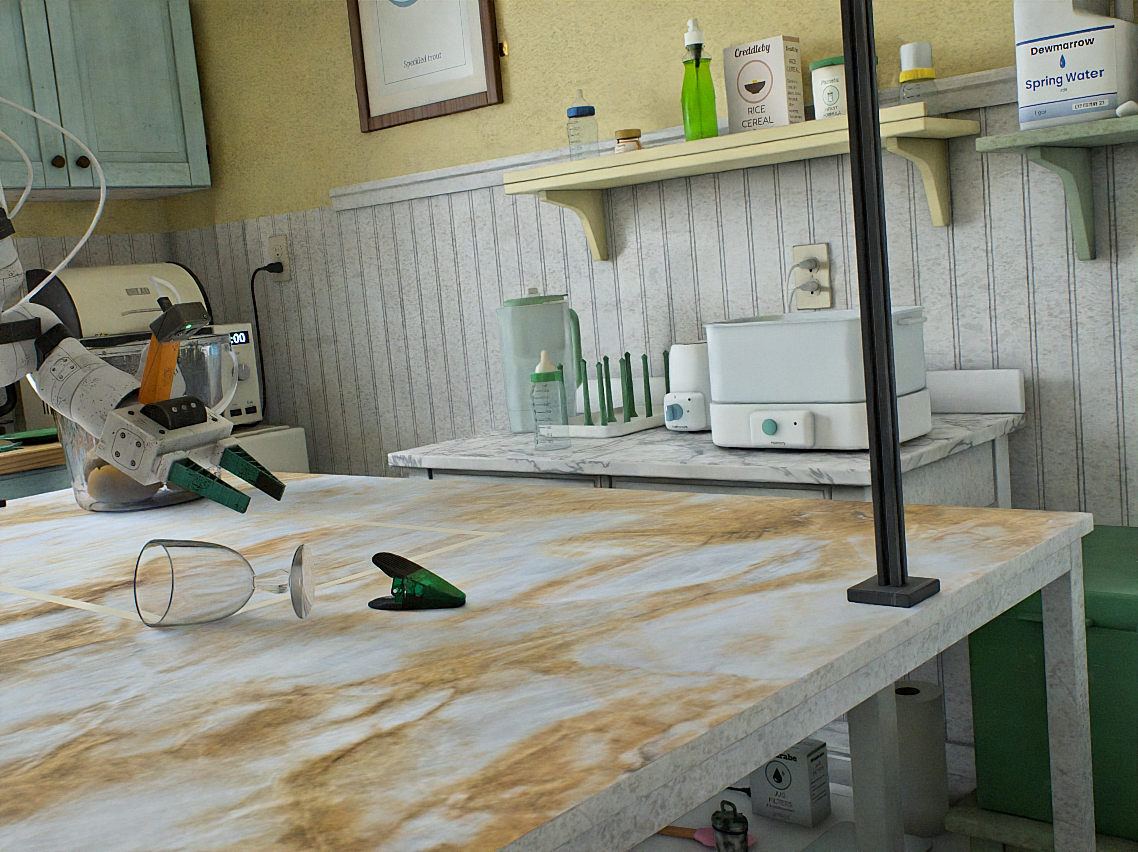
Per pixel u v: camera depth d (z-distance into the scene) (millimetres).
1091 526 1386
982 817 1710
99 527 1904
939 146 2075
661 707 901
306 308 3222
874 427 1107
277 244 3251
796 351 1827
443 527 1652
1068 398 2024
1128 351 1955
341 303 3132
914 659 1094
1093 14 1786
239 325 3150
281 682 1043
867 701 1740
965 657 2202
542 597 1242
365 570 1437
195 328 1316
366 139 2987
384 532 1655
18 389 3241
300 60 3097
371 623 1203
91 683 1091
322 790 806
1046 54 1783
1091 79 1750
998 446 2025
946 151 2093
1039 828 1664
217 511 1952
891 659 1063
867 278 1094
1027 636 1653
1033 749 1670
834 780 2385
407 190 2908
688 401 2134
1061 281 2004
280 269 3243
